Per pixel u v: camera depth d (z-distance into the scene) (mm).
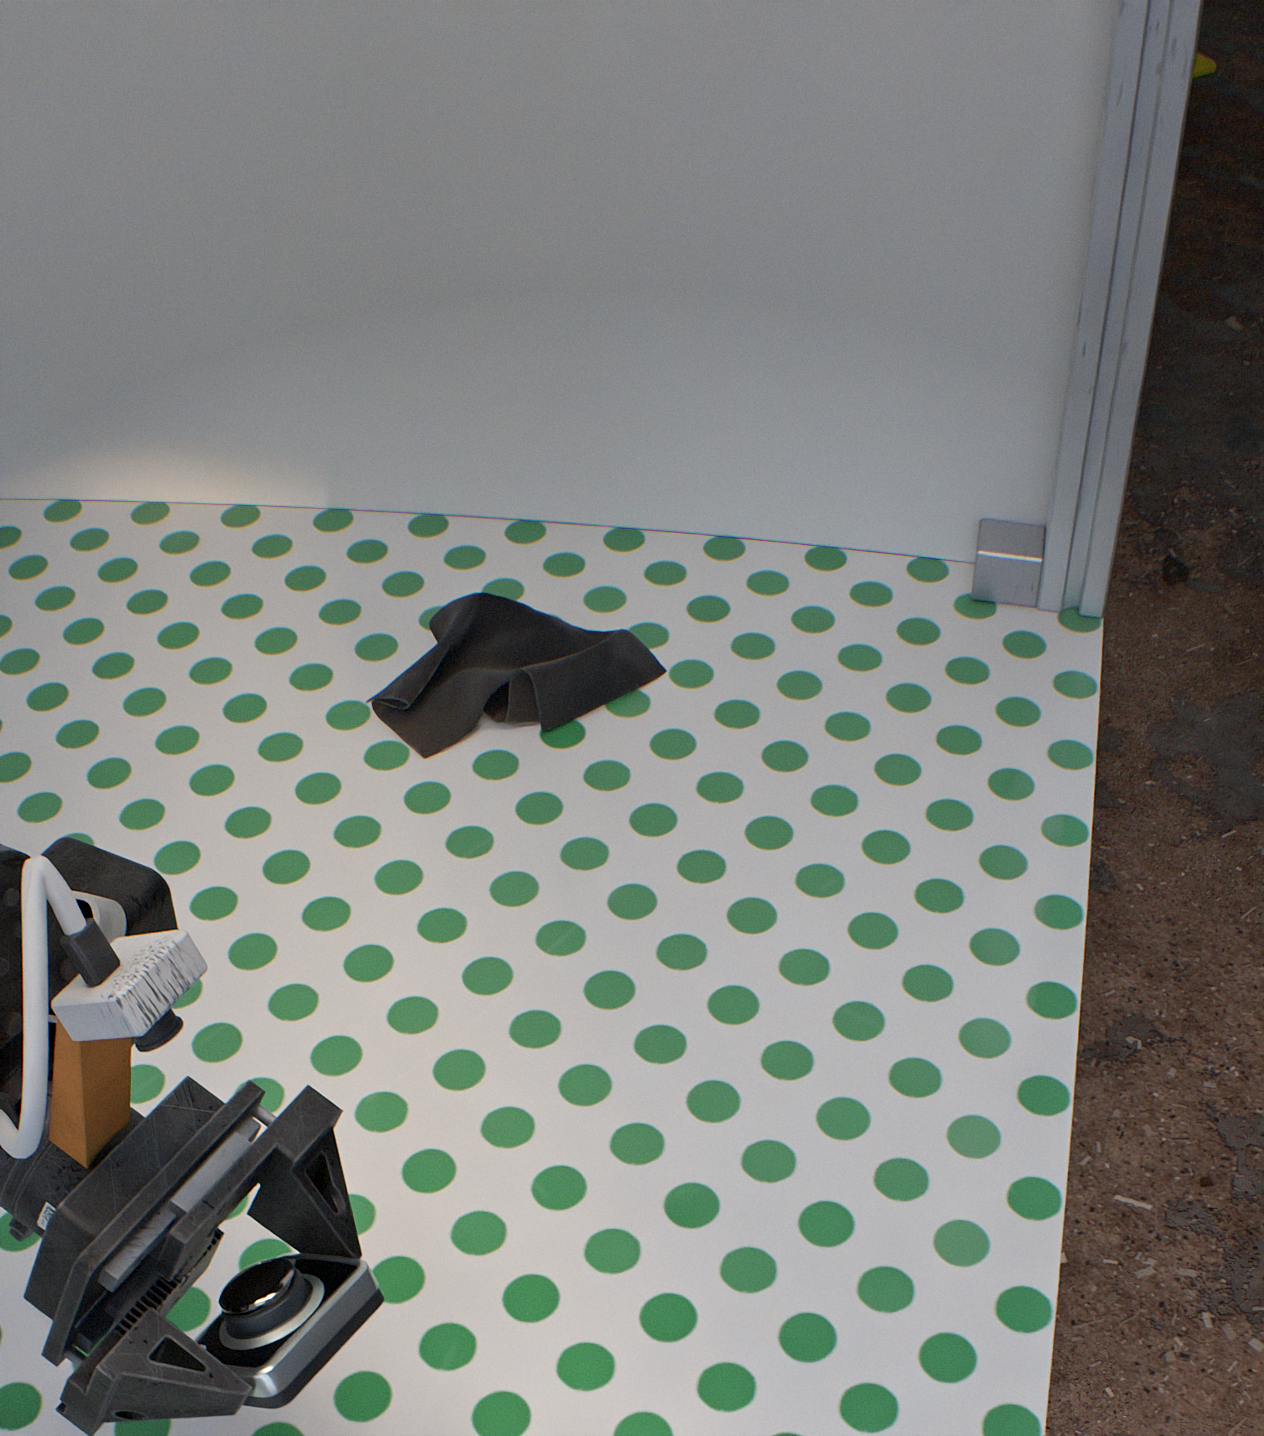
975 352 1046
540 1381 892
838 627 1143
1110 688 2199
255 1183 728
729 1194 939
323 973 1018
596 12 909
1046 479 1109
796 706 1108
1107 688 2199
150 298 1102
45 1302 710
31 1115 601
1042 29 874
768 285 1034
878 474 1130
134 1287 720
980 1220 927
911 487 1133
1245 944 1997
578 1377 892
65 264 1087
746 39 909
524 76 947
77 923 595
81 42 959
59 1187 691
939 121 930
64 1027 620
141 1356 684
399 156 1000
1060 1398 1739
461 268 1057
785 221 998
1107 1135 1879
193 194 1036
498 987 1008
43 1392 899
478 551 1192
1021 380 1055
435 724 1106
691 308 1056
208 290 1092
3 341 1141
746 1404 882
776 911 1027
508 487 1186
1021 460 1101
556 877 1045
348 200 1028
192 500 1232
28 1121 603
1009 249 986
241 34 946
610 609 1158
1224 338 2588
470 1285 919
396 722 1108
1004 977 1000
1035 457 1097
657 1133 958
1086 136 920
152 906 713
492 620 1130
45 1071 596
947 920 1021
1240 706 2182
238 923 1038
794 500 1158
